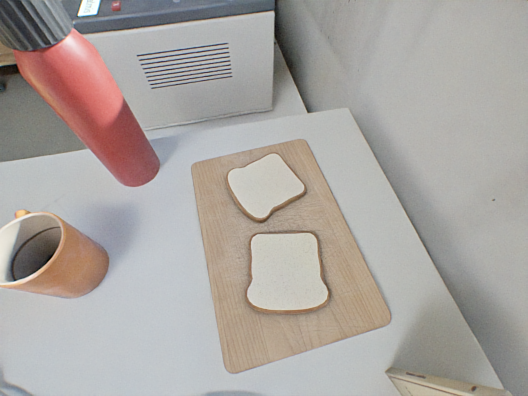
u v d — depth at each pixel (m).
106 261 0.340
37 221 0.292
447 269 0.356
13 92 1.714
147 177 0.405
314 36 0.665
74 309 0.321
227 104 0.628
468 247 0.316
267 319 0.294
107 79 0.285
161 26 0.459
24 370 0.290
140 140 0.361
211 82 0.569
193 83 0.563
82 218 0.387
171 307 0.319
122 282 0.336
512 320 0.280
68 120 0.290
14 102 1.661
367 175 0.411
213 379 0.280
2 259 0.277
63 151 1.435
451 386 0.182
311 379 0.277
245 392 0.273
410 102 0.369
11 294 0.333
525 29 0.222
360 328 0.287
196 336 0.302
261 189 0.371
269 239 0.332
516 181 0.250
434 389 0.201
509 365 0.293
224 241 0.344
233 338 0.285
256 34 0.500
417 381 0.220
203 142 0.457
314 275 0.307
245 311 0.299
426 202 0.373
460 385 0.177
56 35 0.230
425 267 0.334
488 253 0.292
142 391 0.277
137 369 0.287
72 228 0.289
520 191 0.248
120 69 0.507
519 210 0.252
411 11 0.339
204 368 0.285
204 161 0.415
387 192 0.394
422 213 0.385
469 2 0.264
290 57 0.906
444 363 0.282
